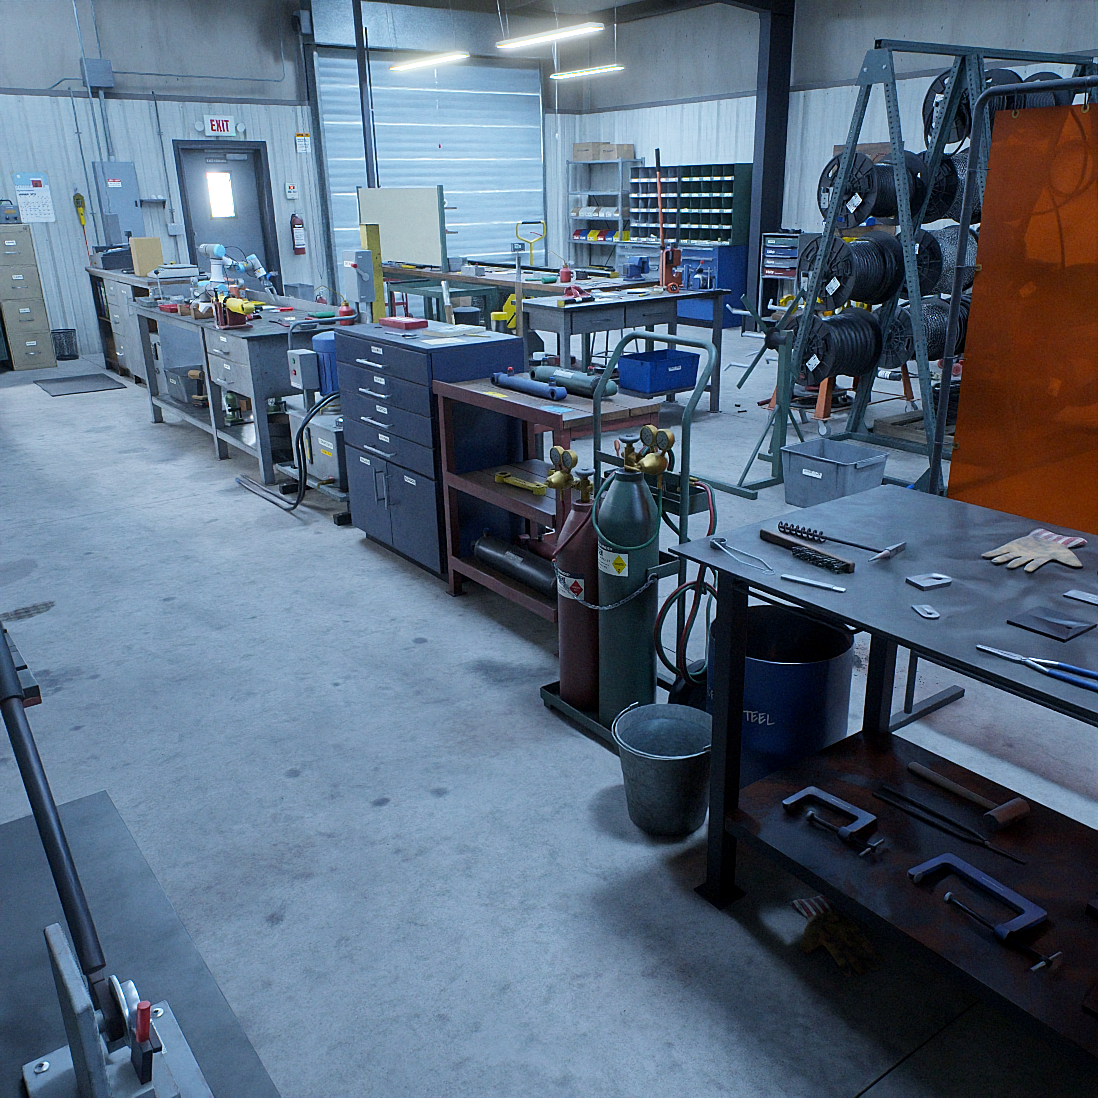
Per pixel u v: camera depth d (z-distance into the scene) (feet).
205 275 26.992
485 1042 6.662
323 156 37.818
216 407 20.804
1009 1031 6.690
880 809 7.652
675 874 8.221
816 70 34.805
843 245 18.788
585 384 12.038
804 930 7.557
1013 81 19.272
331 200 38.578
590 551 9.949
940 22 30.943
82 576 14.870
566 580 10.134
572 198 45.230
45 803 2.923
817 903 7.796
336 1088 6.355
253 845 8.698
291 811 9.157
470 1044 6.649
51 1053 2.907
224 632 12.890
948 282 20.722
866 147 33.353
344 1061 6.546
